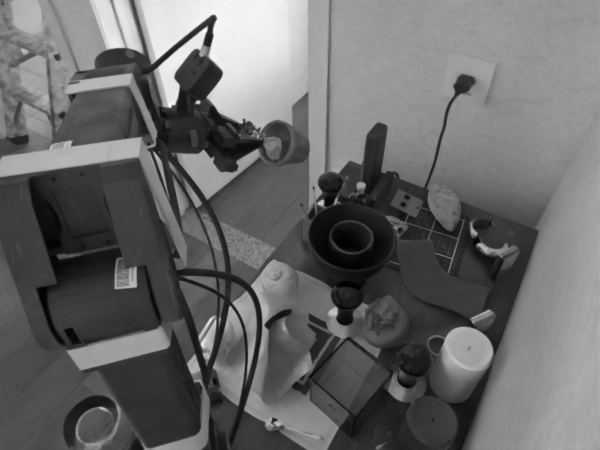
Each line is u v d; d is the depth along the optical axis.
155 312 0.288
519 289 0.751
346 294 0.643
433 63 0.849
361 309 0.733
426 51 0.841
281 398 0.638
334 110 1.052
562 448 0.238
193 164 1.859
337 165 1.164
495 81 0.808
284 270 0.723
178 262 0.352
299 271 0.786
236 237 1.894
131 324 0.287
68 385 1.477
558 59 0.730
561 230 0.578
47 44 1.866
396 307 0.648
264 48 1.901
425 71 0.868
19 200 0.256
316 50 0.960
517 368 0.462
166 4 1.424
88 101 0.387
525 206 0.940
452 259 0.796
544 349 0.380
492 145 0.892
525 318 0.554
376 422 0.614
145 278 0.283
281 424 0.610
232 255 1.829
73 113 0.364
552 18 0.697
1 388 1.474
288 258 0.807
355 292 0.646
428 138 0.962
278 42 1.959
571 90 0.749
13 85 2.192
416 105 0.926
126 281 0.281
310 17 0.917
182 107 0.561
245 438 0.604
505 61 0.776
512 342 0.572
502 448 0.372
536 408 0.323
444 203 0.824
